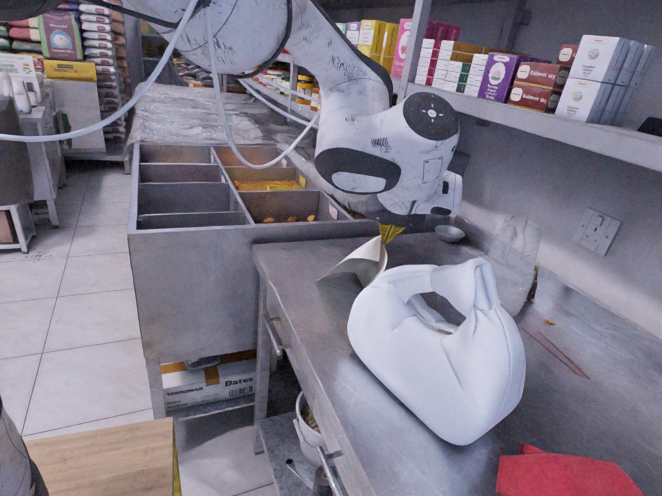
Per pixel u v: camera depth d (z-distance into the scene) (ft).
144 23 18.386
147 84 1.001
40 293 6.840
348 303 2.844
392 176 1.604
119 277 7.567
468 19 3.918
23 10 0.670
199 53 1.090
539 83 2.170
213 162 5.471
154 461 1.977
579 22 2.909
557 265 3.258
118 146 13.195
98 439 2.041
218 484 4.331
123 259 8.150
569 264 3.159
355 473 1.795
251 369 4.727
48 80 10.978
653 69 2.501
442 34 3.285
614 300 2.856
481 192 3.966
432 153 1.497
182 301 3.573
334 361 2.301
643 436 2.076
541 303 3.182
